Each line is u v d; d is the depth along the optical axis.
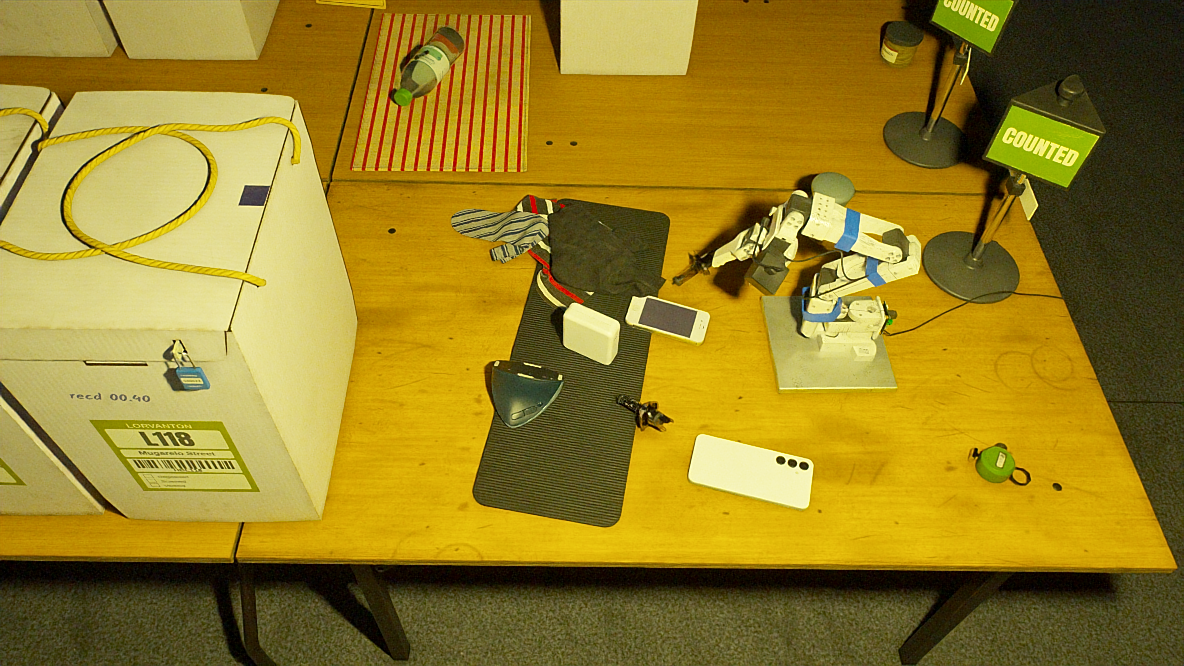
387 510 1.158
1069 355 1.348
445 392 1.273
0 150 0.945
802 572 1.877
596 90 1.705
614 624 1.797
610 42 1.676
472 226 1.471
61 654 1.727
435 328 1.342
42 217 0.887
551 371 1.282
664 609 1.819
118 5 1.628
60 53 1.711
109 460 1.009
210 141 0.964
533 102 1.677
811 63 1.779
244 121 0.986
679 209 1.514
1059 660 1.780
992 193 1.566
